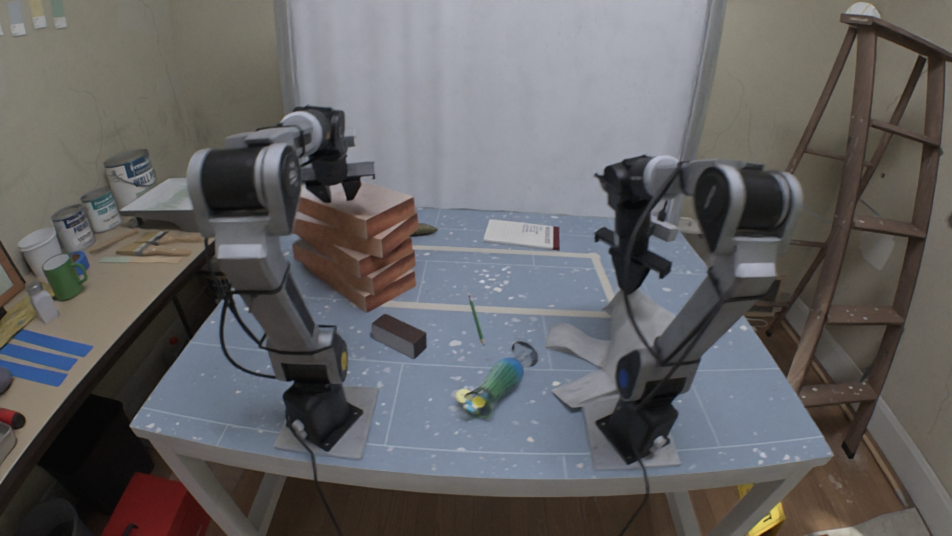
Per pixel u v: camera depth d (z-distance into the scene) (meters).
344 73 1.075
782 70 1.423
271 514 0.959
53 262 0.795
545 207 1.279
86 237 1.014
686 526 0.924
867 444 1.280
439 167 1.221
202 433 0.572
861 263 1.510
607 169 0.591
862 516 1.042
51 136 0.942
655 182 0.491
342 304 0.873
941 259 1.075
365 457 0.570
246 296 0.385
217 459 0.600
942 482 0.937
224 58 1.501
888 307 1.126
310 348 0.483
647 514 1.169
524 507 1.207
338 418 0.585
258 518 0.913
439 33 1.013
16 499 0.779
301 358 0.503
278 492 1.012
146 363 1.451
